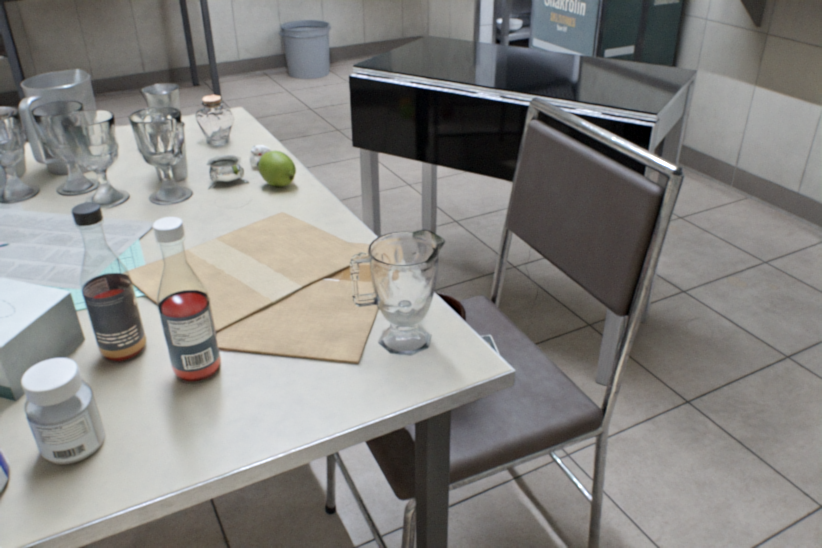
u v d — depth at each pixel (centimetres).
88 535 62.8
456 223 275.7
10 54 336.1
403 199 295.0
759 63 274.1
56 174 130.5
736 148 293.7
